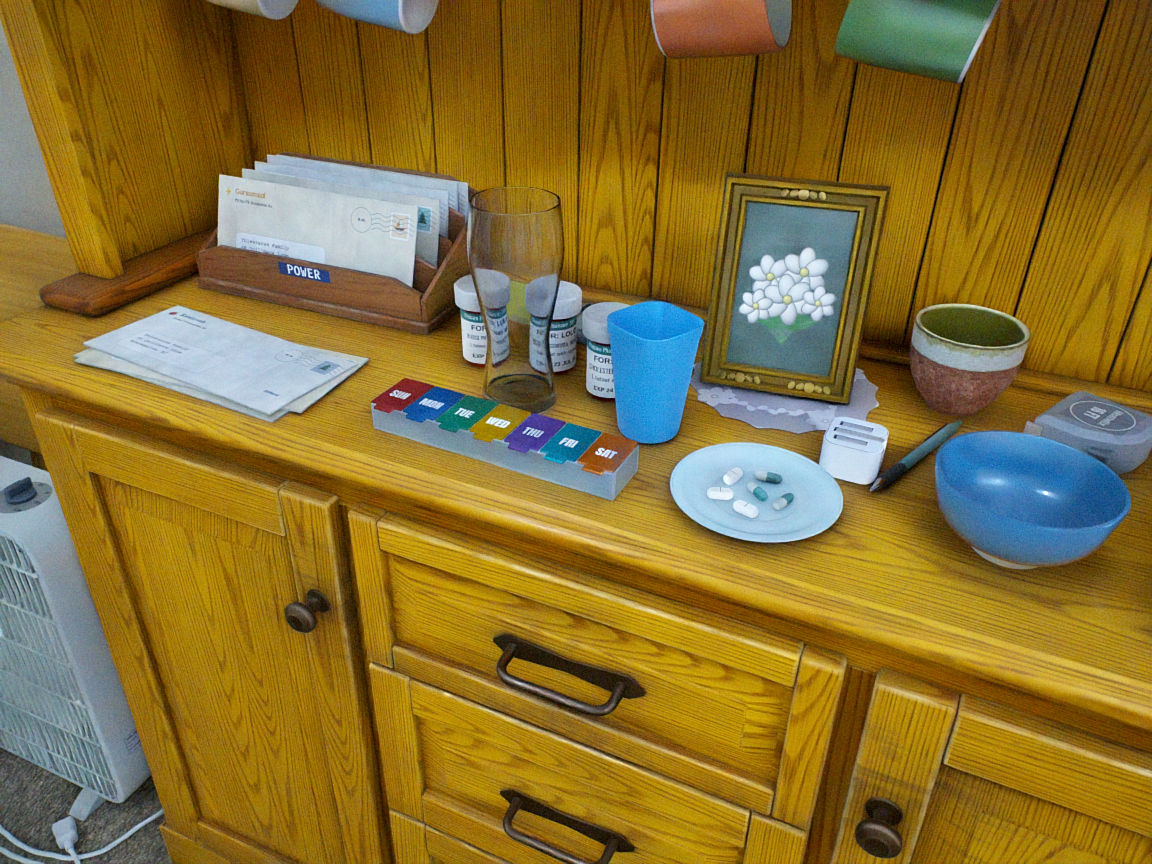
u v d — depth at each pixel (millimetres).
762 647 637
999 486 655
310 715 950
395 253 906
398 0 765
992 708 593
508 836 886
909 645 566
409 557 753
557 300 790
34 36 834
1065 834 606
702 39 676
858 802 666
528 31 906
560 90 920
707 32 670
